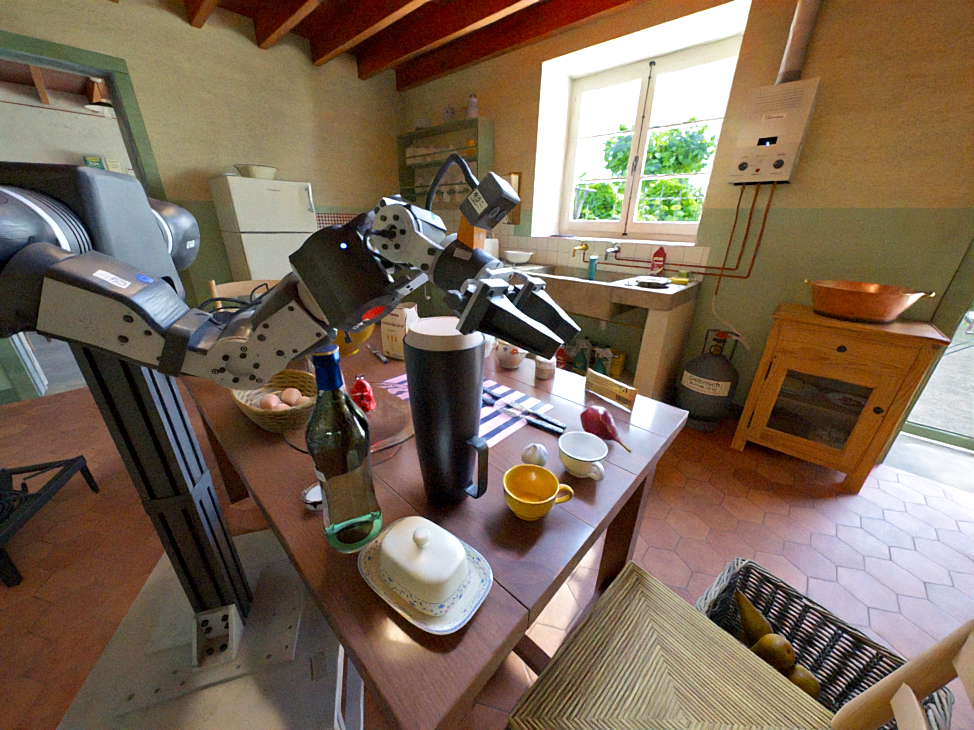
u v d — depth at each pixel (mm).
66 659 1003
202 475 562
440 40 2578
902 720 461
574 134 2990
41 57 2061
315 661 613
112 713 543
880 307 1528
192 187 2694
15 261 271
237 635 623
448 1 2409
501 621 412
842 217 1777
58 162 4509
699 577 1281
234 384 354
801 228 1891
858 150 1682
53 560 1287
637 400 936
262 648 621
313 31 2836
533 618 442
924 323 1624
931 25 1457
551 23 2411
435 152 3305
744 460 1930
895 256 1693
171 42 2413
